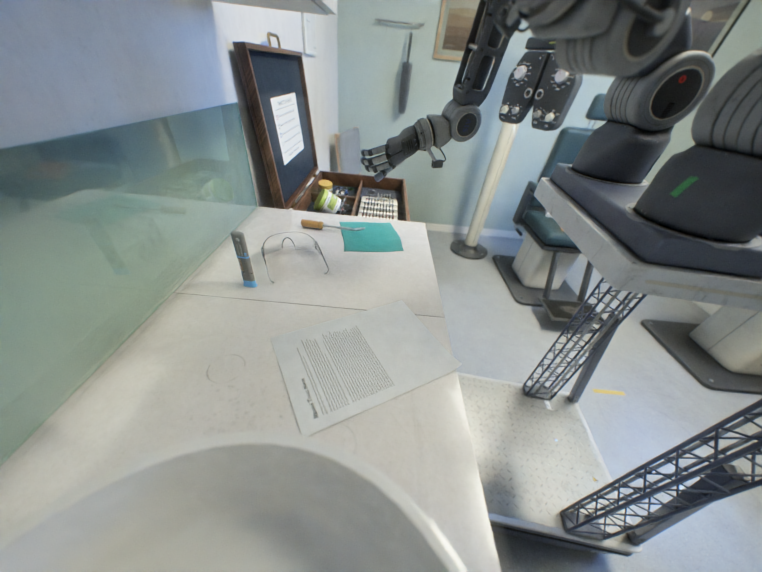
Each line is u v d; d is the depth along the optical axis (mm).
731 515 1192
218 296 610
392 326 582
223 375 462
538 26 263
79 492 216
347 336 550
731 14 1992
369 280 702
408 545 236
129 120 475
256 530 291
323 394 449
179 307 574
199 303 588
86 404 408
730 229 374
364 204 1225
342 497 275
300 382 462
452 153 2608
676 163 414
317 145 1805
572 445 1170
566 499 1016
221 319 558
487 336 1884
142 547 262
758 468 1356
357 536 282
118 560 252
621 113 563
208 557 275
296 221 924
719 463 565
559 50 290
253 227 866
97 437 376
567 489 1041
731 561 1074
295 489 290
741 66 348
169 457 239
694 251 389
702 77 490
